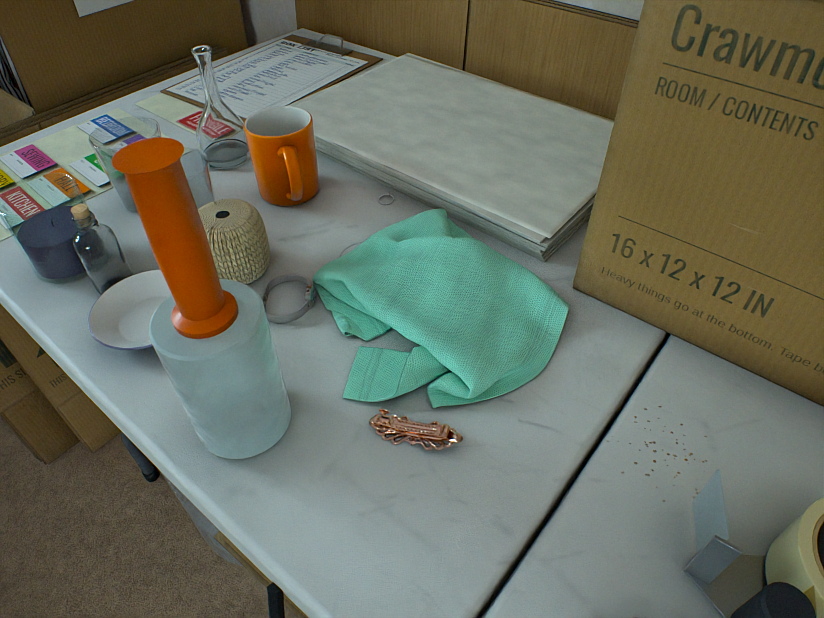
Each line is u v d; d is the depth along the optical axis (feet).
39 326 1.810
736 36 1.209
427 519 1.359
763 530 1.330
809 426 1.538
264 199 2.288
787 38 1.150
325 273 1.854
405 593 1.237
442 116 2.632
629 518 1.358
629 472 1.445
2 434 4.308
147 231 1.045
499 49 3.176
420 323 1.693
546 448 1.497
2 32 3.193
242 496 1.399
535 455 1.483
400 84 2.888
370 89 2.844
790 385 1.610
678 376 1.666
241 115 2.816
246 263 1.861
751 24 1.178
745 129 1.308
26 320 1.838
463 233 2.139
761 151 1.313
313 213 2.246
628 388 1.653
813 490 1.401
